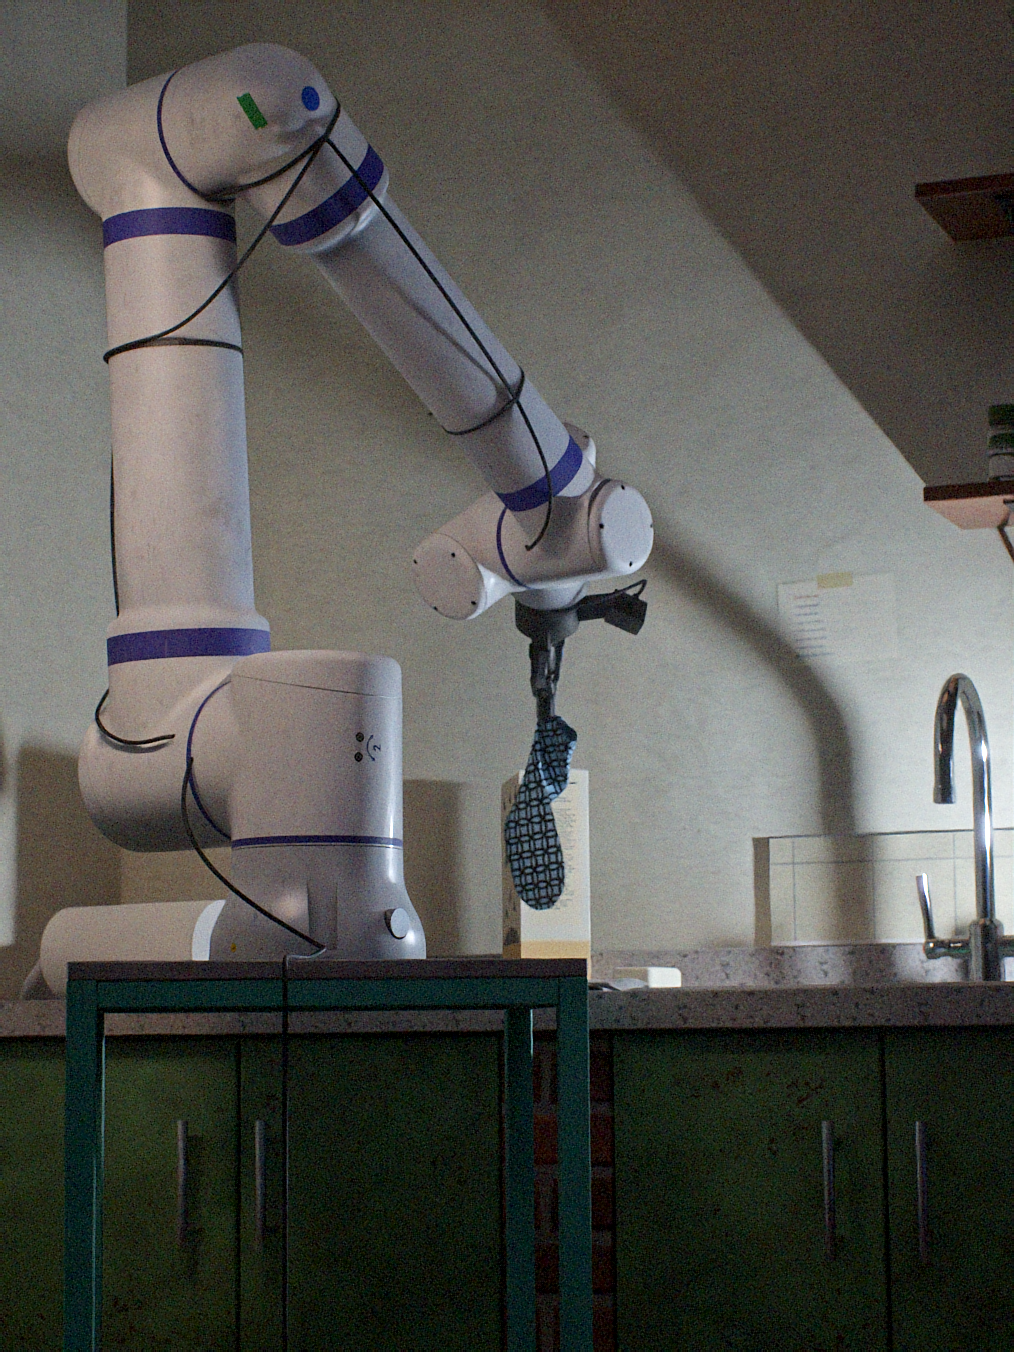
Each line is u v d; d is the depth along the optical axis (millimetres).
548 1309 2964
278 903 2564
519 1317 2798
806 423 3587
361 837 2589
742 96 3667
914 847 3467
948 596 3495
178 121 2713
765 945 3532
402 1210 3038
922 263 3554
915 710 3495
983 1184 2815
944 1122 2836
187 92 2708
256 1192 3055
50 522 3754
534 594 3214
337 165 2712
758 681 3573
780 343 3611
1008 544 3475
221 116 2675
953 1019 2812
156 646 2714
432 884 3705
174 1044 3160
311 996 2437
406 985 2449
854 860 3493
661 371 3667
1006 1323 2792
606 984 3067
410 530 3772
